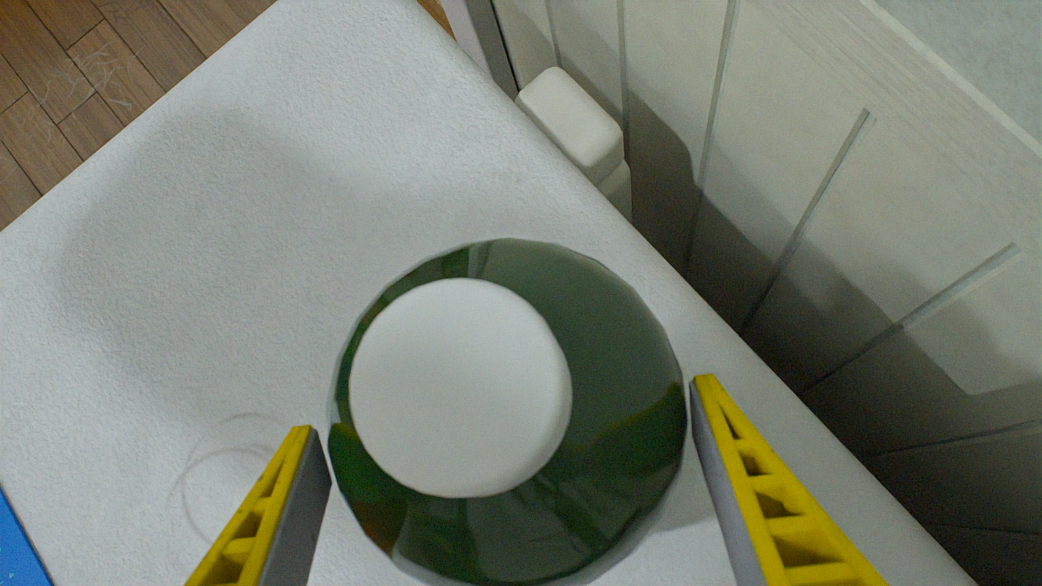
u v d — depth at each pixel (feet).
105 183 1.368
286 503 0.511
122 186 1.363
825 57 0.945
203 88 1.382
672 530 1.150
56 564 1.246
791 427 1.160
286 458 0.548
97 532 1.248
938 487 1.768
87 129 4.603
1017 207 0.852
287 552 0.494
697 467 1.164
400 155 1.315
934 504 1.885
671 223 2.014
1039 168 0.782
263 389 1.263
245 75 1.378
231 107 1.369
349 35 1.370
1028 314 0.985
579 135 1.338
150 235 1.339
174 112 1.380
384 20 1.368
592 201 1.267
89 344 1.313
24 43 4.768
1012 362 1.103
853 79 0.930
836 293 1.450
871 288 1.311
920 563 1.104
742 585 0.458
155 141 1.373
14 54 4.761
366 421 0.438
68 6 4.785
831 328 1.604
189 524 1.234
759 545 0.425
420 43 1.351
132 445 1.270
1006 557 1.730
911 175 0.980
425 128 1.319
